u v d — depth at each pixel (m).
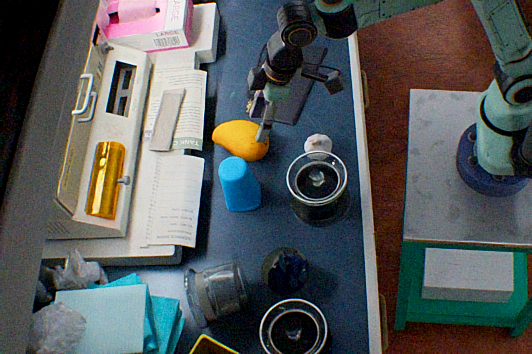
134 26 1.264
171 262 1.061
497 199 1.226
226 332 0.989
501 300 1.611
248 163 1.159
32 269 0.583
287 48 0.805
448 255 1.626
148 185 1.117
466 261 1.608
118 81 1.213
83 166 1.065
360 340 0.948
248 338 0.978
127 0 1.312
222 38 1.343
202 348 0.913
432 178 1.277
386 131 2.167
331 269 1.021
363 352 0.936
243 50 1.314
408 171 1.296
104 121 1.128
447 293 1.616
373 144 2.147
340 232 1.054
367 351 0.936
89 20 0.766
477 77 2.231
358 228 1.053
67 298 0.975
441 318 1.650
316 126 1.179
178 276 1.057
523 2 2.398
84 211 1.024
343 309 0.980
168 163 1.131
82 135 1.064
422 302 1.670
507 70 0.971
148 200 1.100
